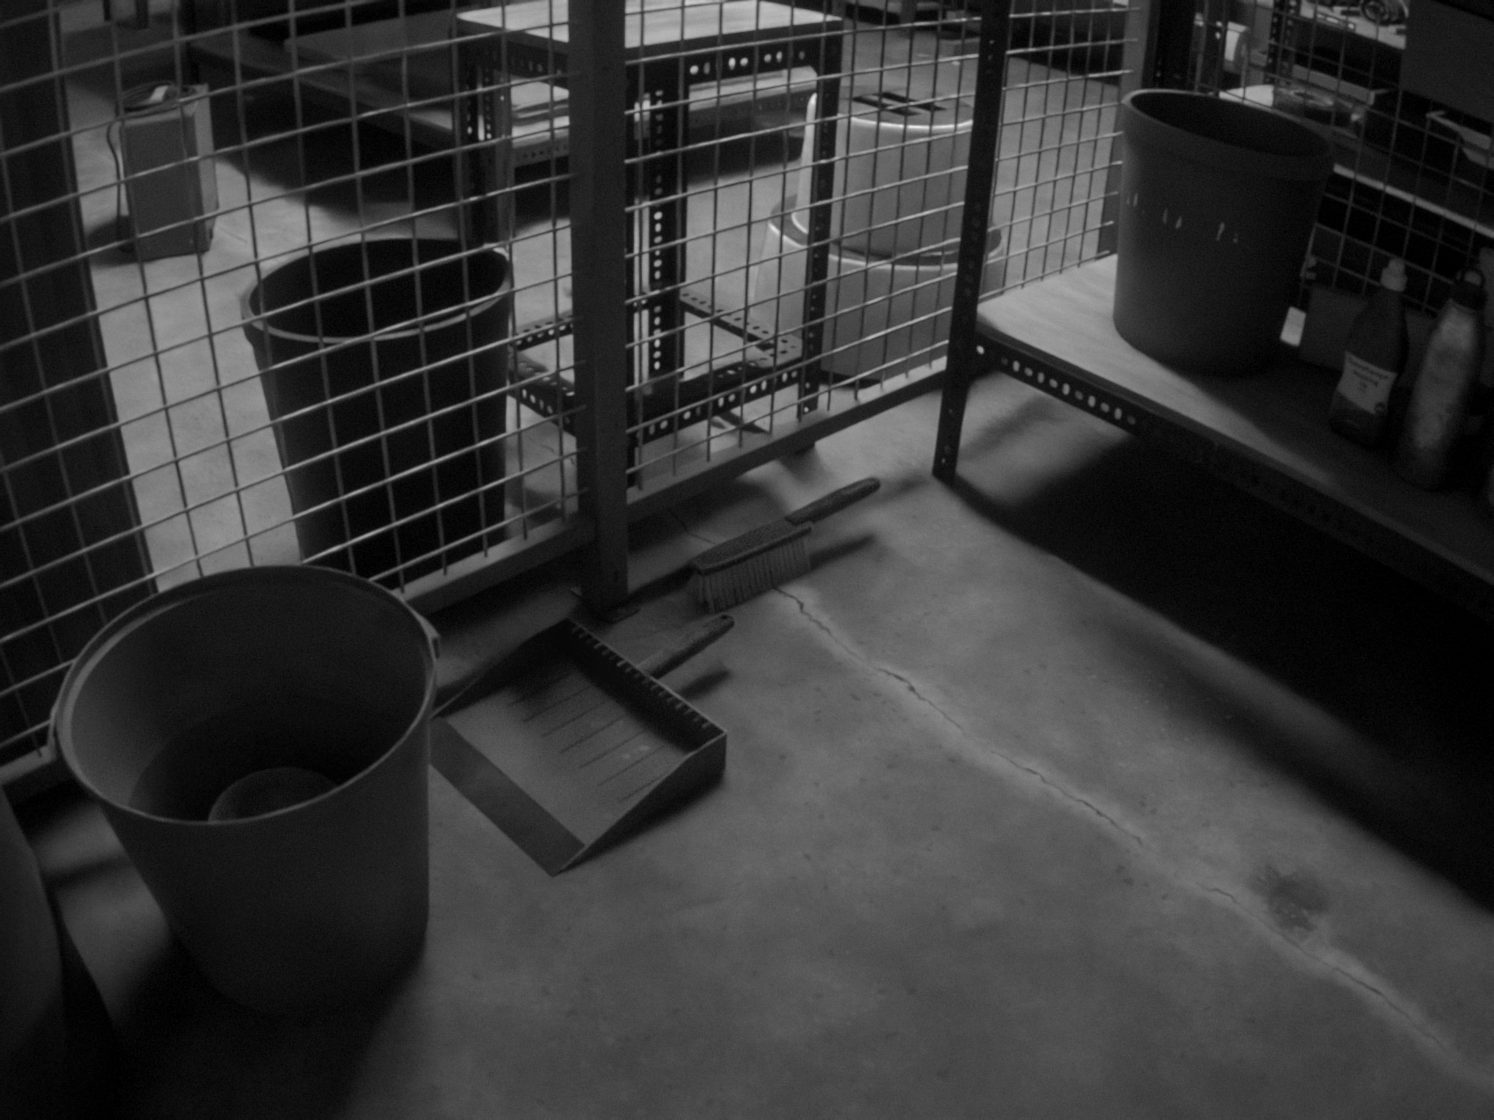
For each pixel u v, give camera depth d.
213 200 2.522
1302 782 1.218
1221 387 1.440
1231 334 1.430
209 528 1.561
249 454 1.718
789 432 1.535
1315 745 1.265
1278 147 1.475
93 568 1.072
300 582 1.029
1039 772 1.237
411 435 1.278
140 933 1.020
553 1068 0.942
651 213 1.797
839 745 1.267
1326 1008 0.974
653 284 1.856
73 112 3.555
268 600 1.034
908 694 1.334
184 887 0.844
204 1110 0.876
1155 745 1.269
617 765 1.230
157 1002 0.959
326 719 1.089
